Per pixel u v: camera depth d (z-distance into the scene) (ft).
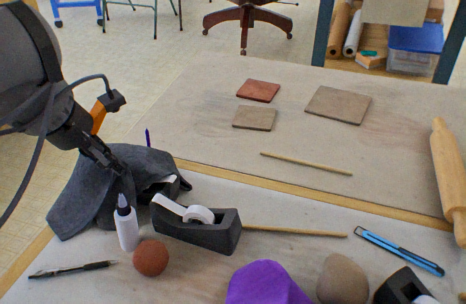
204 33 11.220
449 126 3.332
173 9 12.228
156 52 10.561
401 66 7.904
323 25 7.382
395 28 8.197
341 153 3.083
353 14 10.222
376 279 2.248
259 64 4.201
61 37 11.320
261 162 3.012
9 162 7.243
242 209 2.654
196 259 2.358
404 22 6.573
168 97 3.725
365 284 2.028
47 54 1.691
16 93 1.760
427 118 3.423
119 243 2.453
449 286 2.213
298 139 3.221
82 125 2.138
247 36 10.254
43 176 6.951
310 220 2.576
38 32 1.659
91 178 2.576
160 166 2.745
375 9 6.613
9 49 1.542
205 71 4.098
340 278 2.006
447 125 3.343
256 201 2.708
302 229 2.481
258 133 3.288
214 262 2.340
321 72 4.055
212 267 2.315
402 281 2.011
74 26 11.906
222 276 2.269
